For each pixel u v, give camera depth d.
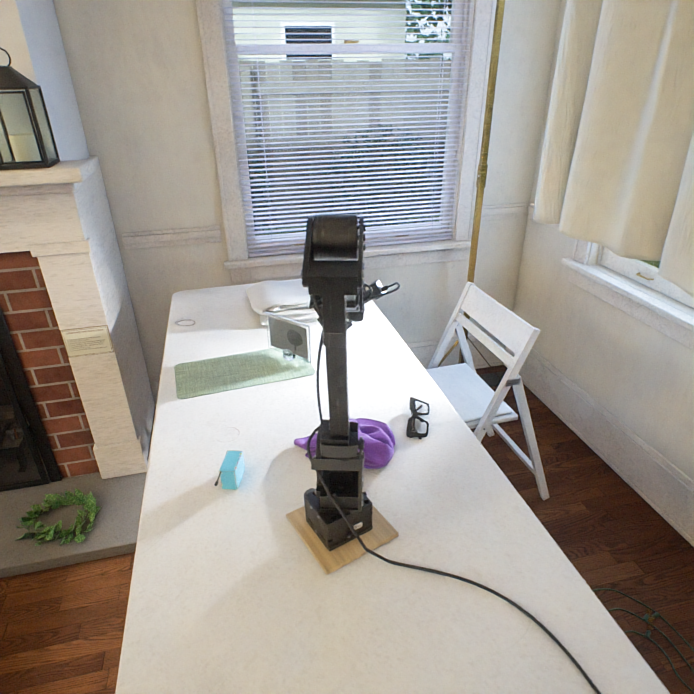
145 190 2.103
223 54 1.938
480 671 0.739
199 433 1.242
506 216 2.535
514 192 2.499
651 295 1.884
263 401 1.360
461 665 0.747
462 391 1.921
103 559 1.809
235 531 0.974
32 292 1.743
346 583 0.870
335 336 0.749
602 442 2.222
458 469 1.116
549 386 2.554
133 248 2.185
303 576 0.884
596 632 0.788
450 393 1.910
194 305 1.938
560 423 2.465
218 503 1.038
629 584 1.689
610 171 1.480
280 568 0.899
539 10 2.145
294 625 0.805
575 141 1.607
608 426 2.172
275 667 0.749
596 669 0.739
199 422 1.282
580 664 0.746
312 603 0.839
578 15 1.461
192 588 0.867
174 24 1.871
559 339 2.448
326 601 0.841
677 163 1.301
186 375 1.481
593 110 1.443
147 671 0.747
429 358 2.821
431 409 1.316
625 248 1.445
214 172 2.134
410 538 0.952
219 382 1.444
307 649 0.772
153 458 1.164
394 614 0.819
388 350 1.600
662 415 1.899
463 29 2.183
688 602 1.629
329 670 0.744
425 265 2.567
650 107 1.287
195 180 2.131
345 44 2.078
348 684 0.726
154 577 0.887
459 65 2.219
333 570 0.889
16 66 1.453
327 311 0.723
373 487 1.071
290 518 0.988
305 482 1.088
